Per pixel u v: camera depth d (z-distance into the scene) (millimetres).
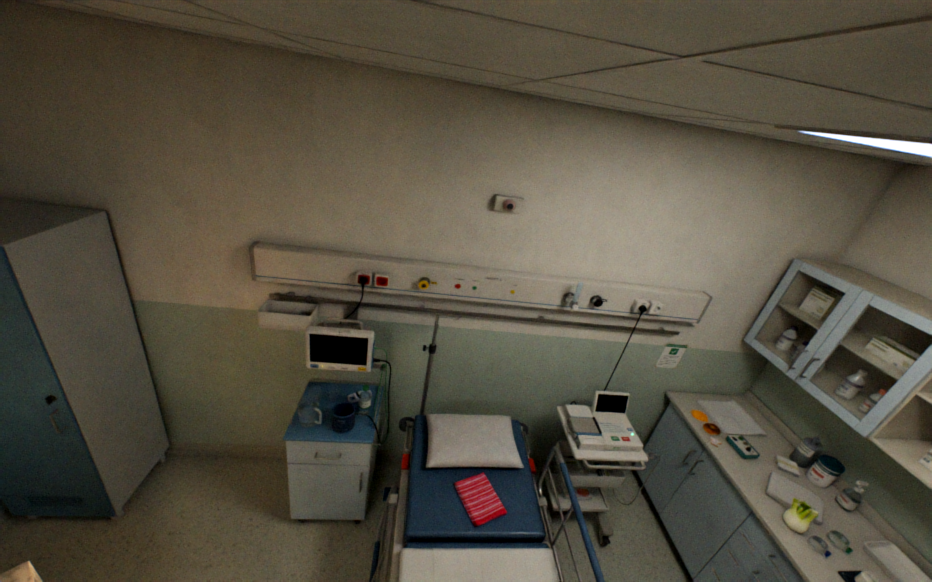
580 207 2013
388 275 1977
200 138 1712
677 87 579
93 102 1614
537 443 2888
